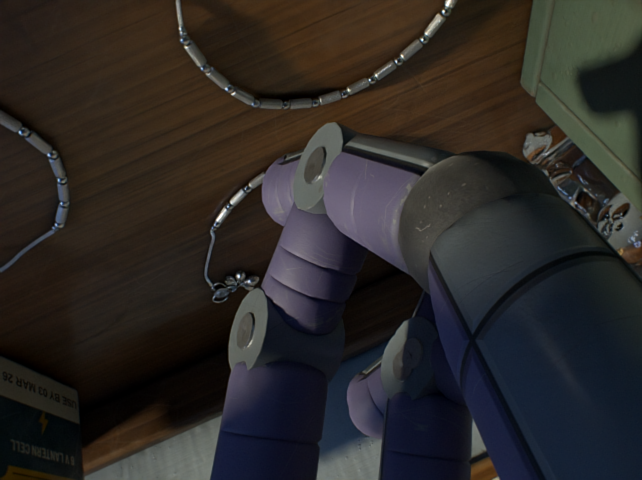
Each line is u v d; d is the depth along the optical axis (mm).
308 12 157
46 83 146
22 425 223
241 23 152
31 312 220
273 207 125
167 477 286
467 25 183
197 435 295
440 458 119
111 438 290
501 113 228
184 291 247
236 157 193
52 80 146
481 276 55
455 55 192
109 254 209
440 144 230
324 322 107
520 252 54
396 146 84
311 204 101
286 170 119
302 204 105
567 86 183
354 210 86
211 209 210
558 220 57
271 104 175
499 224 58
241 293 267
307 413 102
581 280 50
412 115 209
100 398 300
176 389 297
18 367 237
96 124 161
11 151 158
